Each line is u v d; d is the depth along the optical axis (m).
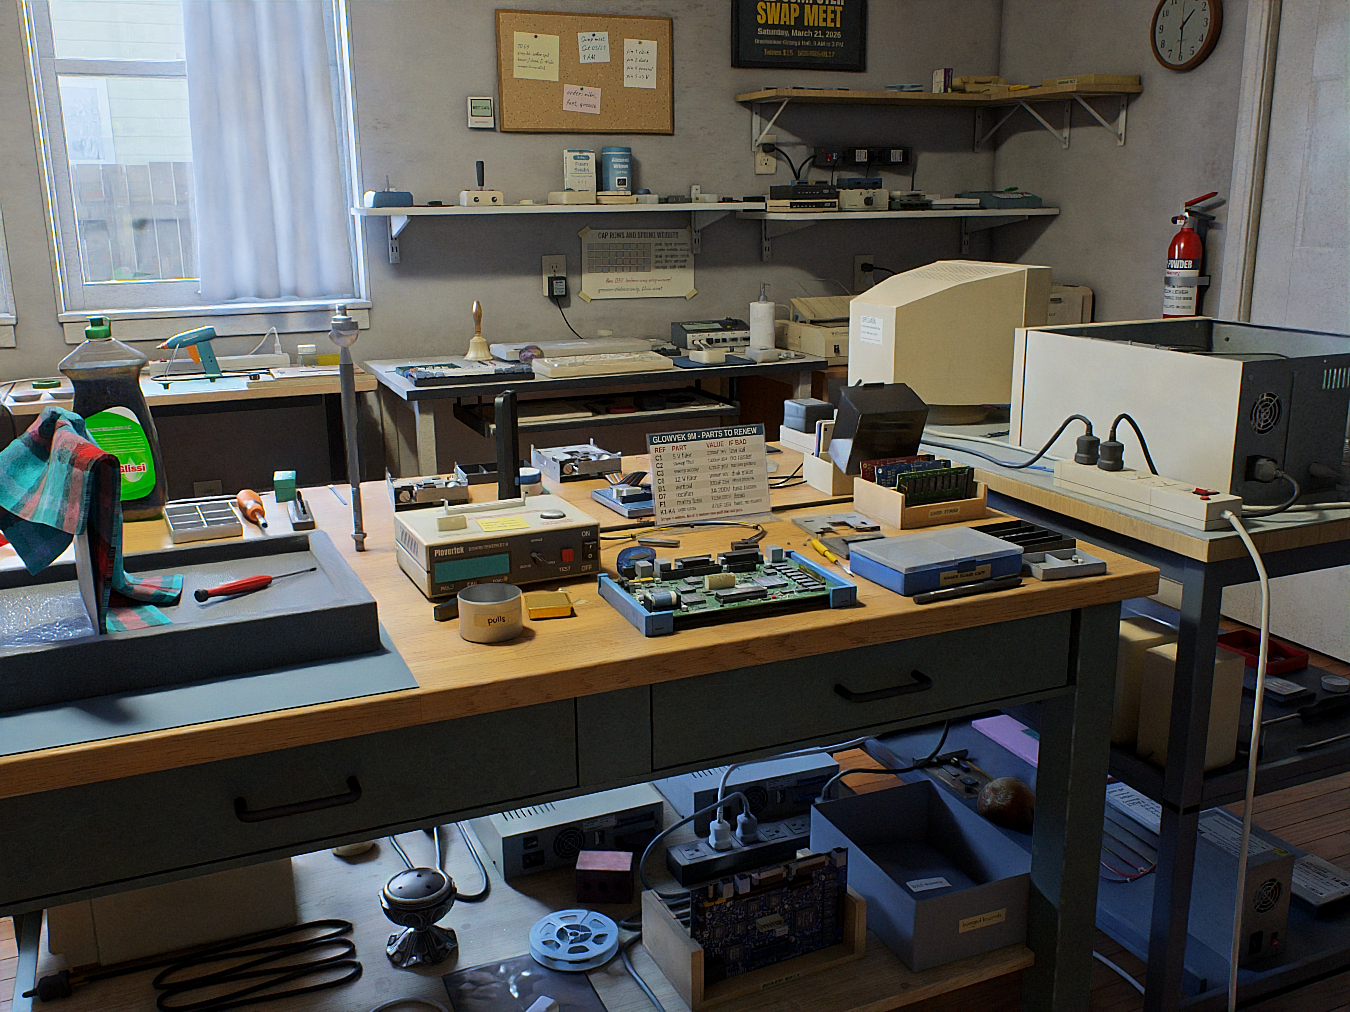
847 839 1.655
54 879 1.023
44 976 1.504
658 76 3.572
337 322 1.436
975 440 1.927
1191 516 1.429
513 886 1.732
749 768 1.920
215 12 3.070
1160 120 3.443
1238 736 1.623
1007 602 1.331
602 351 3.332
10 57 2.942
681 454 1.607
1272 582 3.293
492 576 1.343
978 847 1.718
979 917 1.550
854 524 1.579
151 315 3.171
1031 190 3.963
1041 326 2.046
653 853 1.814
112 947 1.544
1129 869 1.927
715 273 3.798
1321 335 1.786
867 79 3.860
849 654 1.299
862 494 1.655
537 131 3.468
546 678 1.130
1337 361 1.545
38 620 1.175
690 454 1.612
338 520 1.657
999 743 2.362
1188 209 3.323
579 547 1.380
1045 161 3.888
